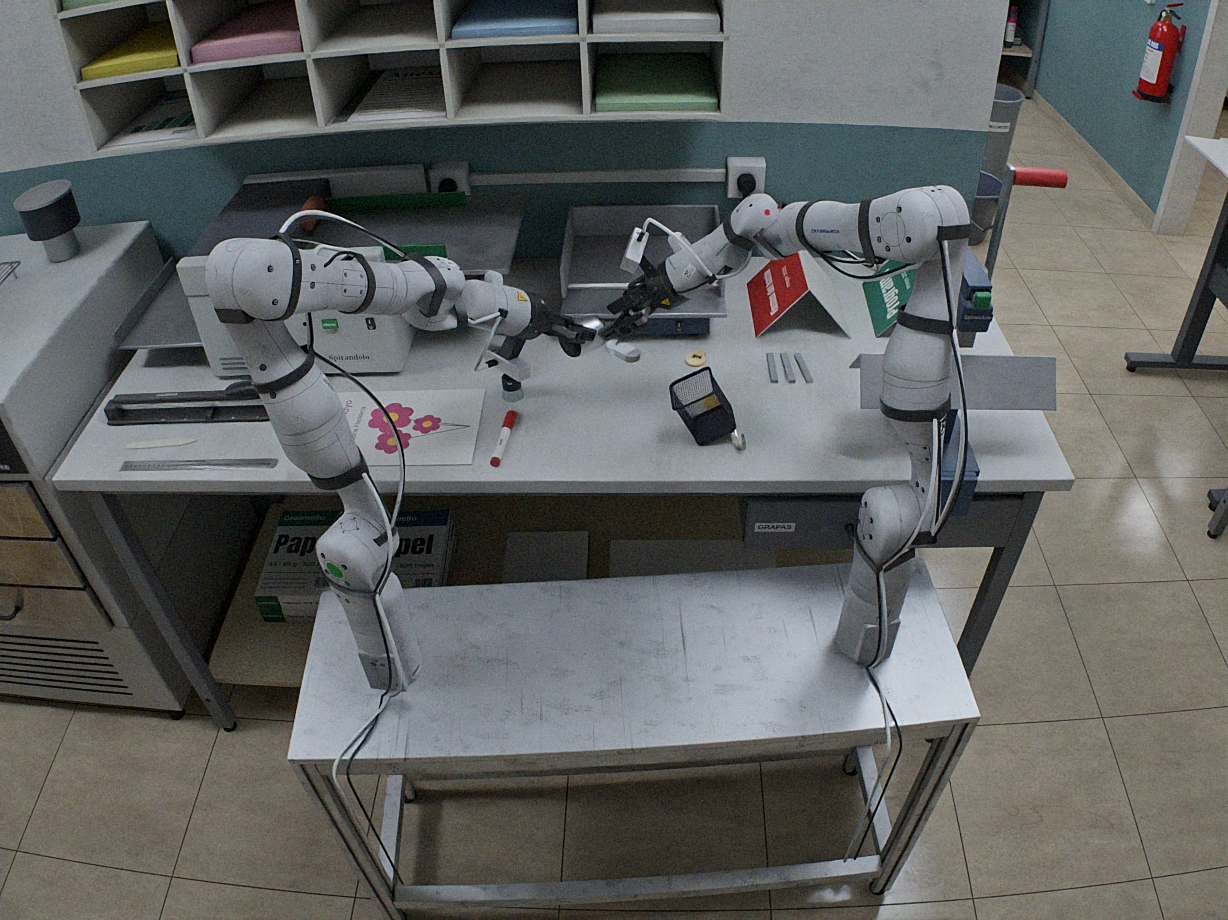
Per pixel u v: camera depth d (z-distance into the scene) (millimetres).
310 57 1459
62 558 1747
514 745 1349
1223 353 3296
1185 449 2869
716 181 1932
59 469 1578
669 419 1628
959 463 1141
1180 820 1886
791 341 1801
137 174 1946
